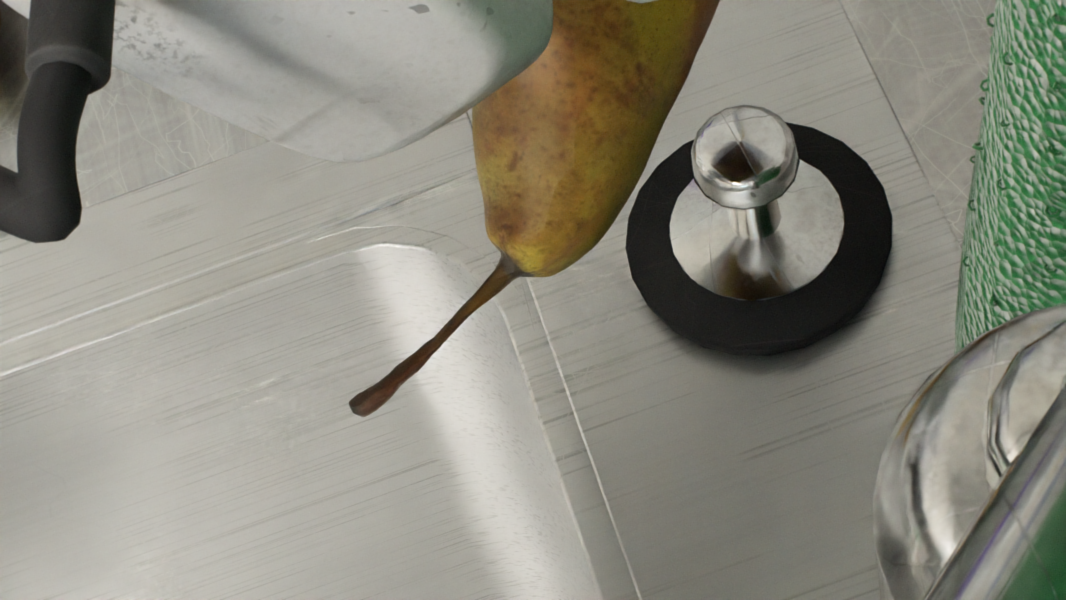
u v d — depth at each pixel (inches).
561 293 19.30
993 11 20.00
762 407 18.36
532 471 23.42
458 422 22.99
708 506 18.00
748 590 17.57
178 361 20.71
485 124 13.99
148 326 20.10
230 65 10.39
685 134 19.88
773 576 17.59
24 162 8.78
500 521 25.12
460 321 14.04
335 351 21.35
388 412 22.60
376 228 20.05
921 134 19.49
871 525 17.64
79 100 9.01
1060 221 11.91
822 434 18.13
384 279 20.48
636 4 13.72
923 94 19.70
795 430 18.19
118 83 21.58
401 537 24.97
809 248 18.58
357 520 24.33
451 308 20.72
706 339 18.51
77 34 9.03
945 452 7.94
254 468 22.75
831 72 19.92
